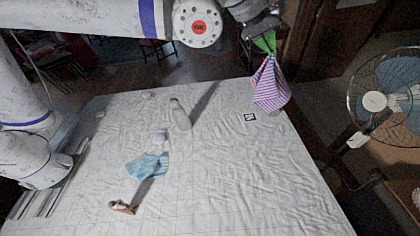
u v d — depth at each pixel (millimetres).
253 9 450
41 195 800
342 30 1751
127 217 684
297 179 706
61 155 830
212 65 2923
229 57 3054
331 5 1545
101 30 336
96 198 755
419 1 2386
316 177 702
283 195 669
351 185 1330
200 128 971
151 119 1074
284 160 772
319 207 626
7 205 1379
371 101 642
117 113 1160
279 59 2187
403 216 677
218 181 741
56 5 292
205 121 1004
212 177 757
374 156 1102
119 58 3621
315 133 1703
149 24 328
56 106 2623
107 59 3662
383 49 2624
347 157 1340
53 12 298
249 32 540
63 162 806
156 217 670
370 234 859
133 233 642
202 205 680
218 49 3283
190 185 744
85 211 722
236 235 598
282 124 918
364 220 883
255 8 449
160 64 3192
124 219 680
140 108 1167
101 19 314
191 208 678
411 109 524
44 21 311
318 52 1946
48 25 320
